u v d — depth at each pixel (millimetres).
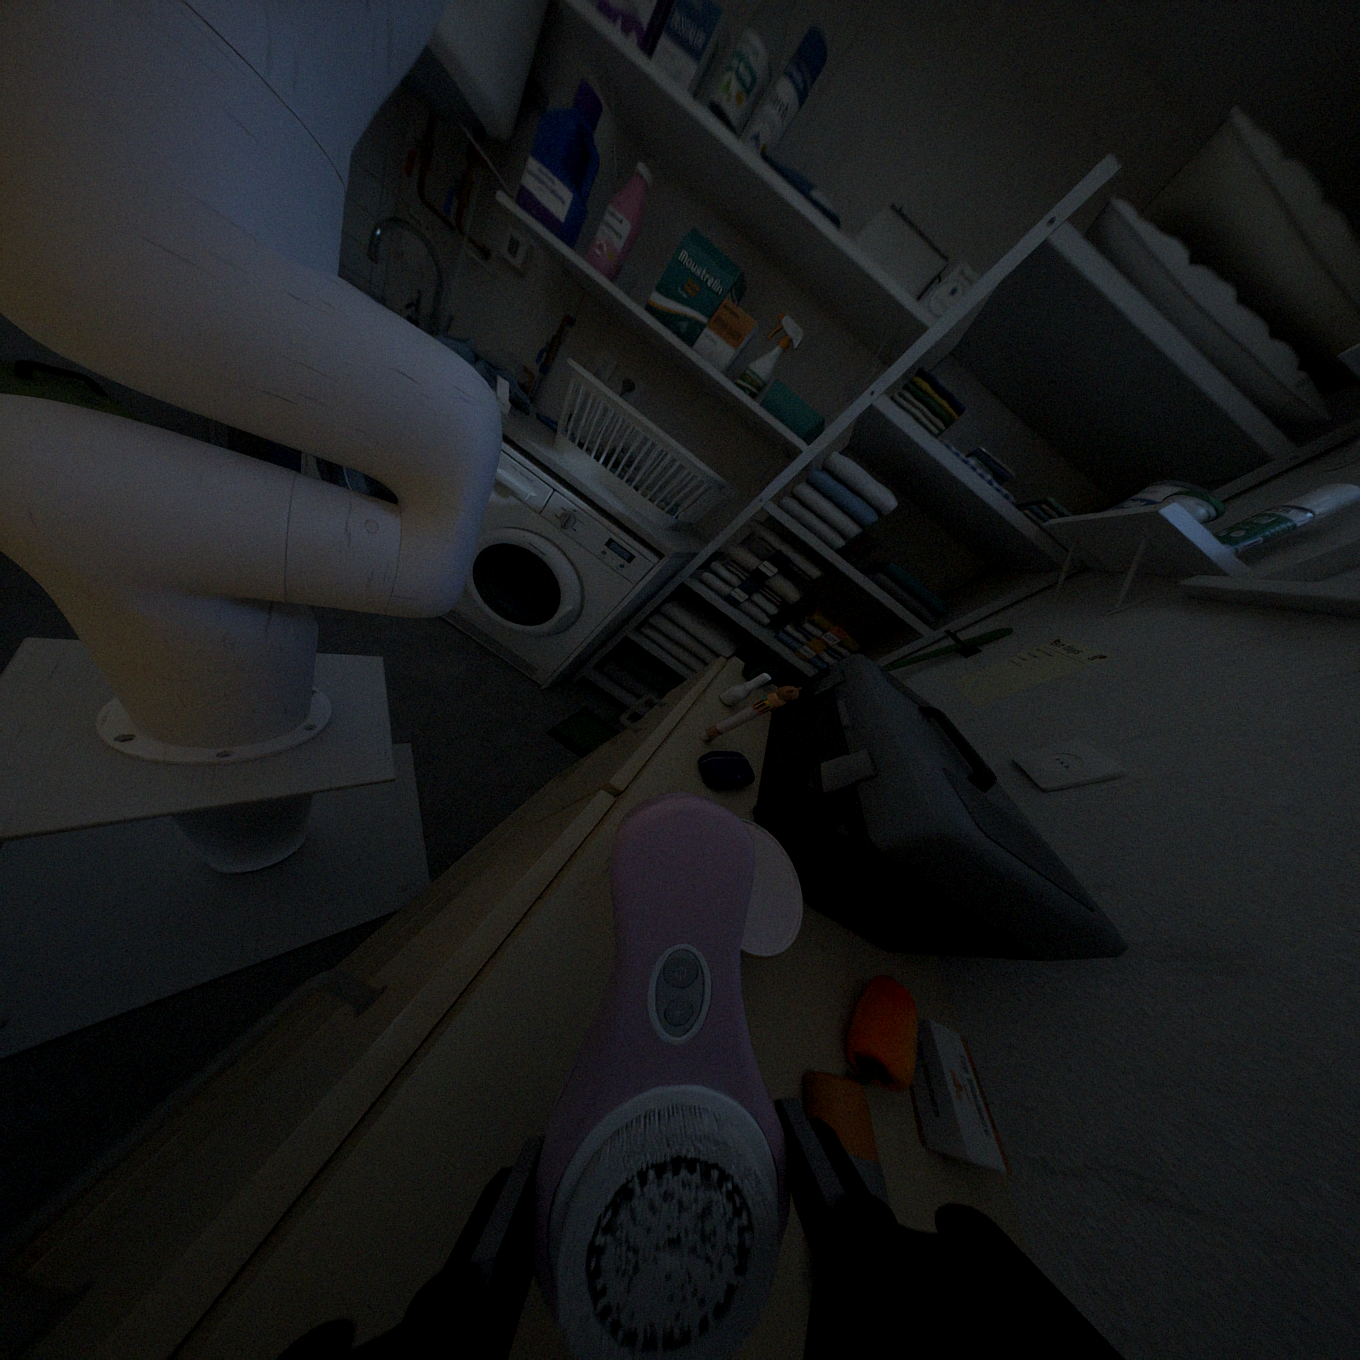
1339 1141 184
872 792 266
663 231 998
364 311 144
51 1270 242
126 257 109
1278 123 638
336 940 646
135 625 175
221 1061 156
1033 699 580
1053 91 722
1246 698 383
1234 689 398
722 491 996
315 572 180
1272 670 389
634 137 906
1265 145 503
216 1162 140
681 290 944
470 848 871
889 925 288
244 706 255
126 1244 129
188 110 102
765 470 1237
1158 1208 198
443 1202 118
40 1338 108
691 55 730
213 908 588
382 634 1167
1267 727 350
